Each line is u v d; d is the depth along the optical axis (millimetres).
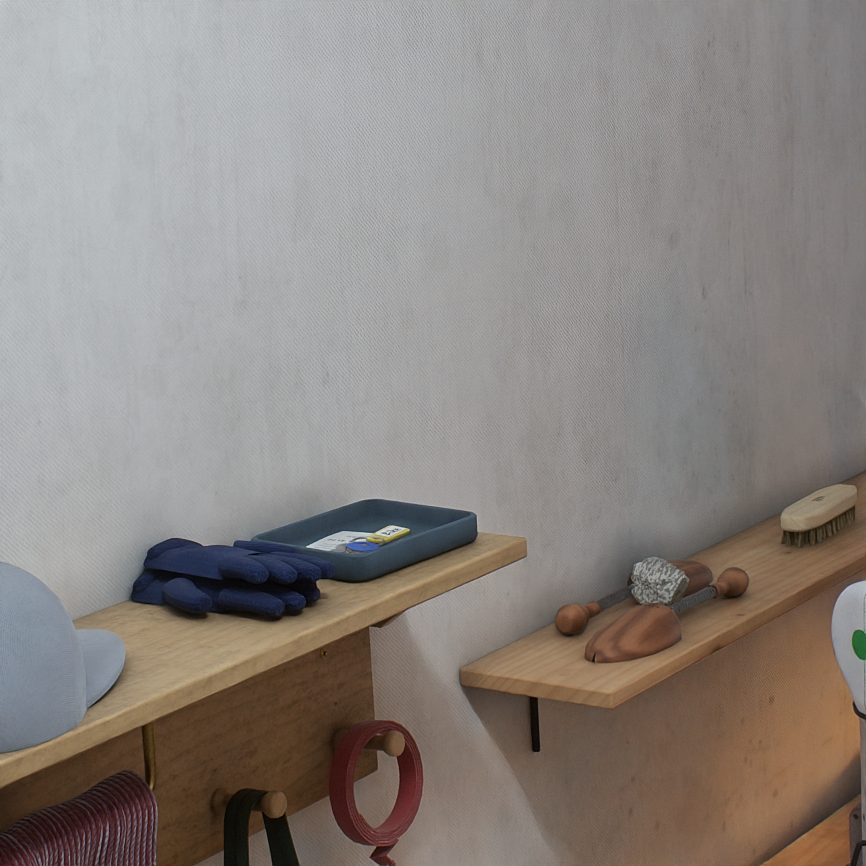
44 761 1662
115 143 1950
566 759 2570
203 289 2049
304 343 2164
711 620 2502
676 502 2717
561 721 2557
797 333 2920
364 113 2208
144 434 2004
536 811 2531
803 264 2919
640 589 2523
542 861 2547
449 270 2333
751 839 2922
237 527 2108
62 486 1931
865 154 3030
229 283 2076
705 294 2734
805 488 2967
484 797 2450
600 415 2574
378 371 2254
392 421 2278
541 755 2530
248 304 2098
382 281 2249
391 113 2241
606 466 2591
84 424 1946
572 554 2550
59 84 1895
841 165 2980
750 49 2775
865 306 3062
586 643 2449
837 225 2983
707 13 2691
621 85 2558
